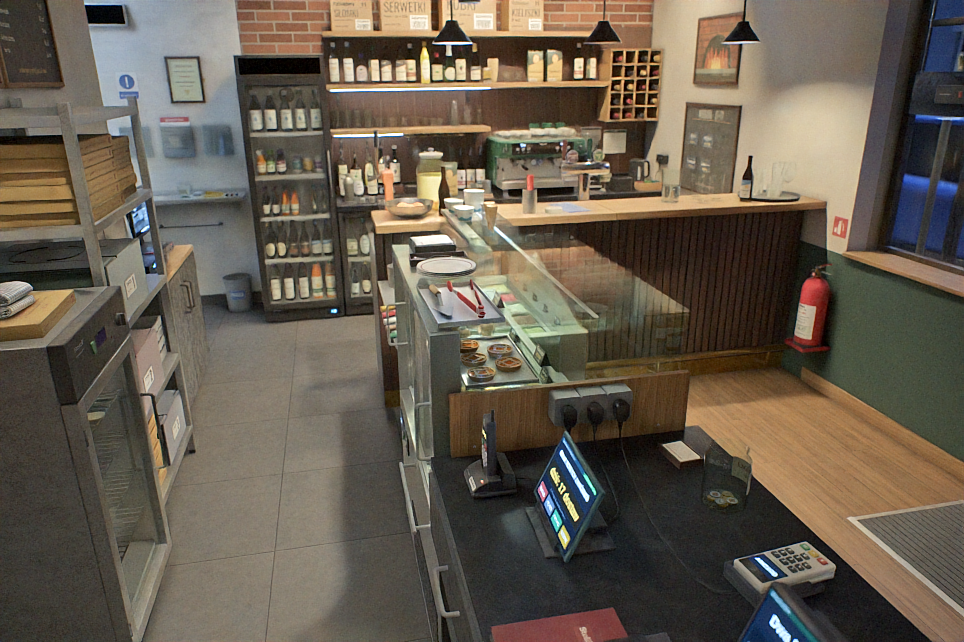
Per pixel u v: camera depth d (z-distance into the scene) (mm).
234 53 5313
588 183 4086
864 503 3098
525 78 5822
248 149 4982
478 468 1624
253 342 5073
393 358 3942
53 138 2478
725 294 4266
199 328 4285
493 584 1306
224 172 5580
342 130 5467
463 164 5955
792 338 4196
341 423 3870
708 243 4125
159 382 2987
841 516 3009
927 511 3028
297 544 2871
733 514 1504
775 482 3264
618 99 5851
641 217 3780
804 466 3394
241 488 3268
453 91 5738
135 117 3012
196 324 4208
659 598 1266
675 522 1480
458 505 1547
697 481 1627
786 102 4279
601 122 6085
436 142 5845
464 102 5786
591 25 5807
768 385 4276
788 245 4246
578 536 1321
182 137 5406
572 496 1391
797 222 4206
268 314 5442
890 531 2900
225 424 3874
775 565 1278
